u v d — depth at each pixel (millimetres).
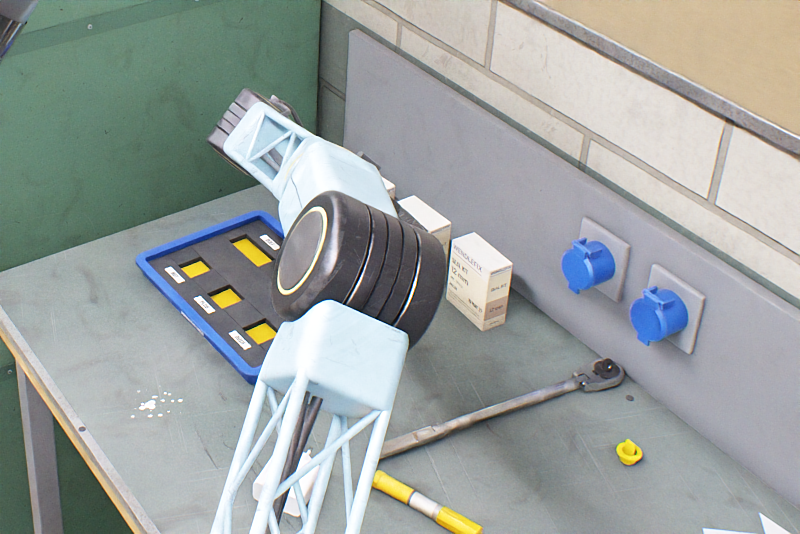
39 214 2046
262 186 2118
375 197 1122
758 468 1535
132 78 2021
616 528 1479
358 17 2074
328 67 2195
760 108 1398
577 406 1654
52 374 1728
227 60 2103
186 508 1519
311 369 977
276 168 1321
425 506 1491
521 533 1476
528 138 1772
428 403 1665
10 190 1997
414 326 1014
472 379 1702
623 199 1638
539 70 1722
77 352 1766
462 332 1786
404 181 2046
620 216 1630
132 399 1682
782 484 1509
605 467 1562
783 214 1428
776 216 1438
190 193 2191
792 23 1334
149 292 1878
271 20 2112
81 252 1968
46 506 2103
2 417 2200
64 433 2293
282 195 1196
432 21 1903
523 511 1504
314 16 2156
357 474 1560
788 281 1447
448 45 1884
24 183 2004
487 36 1800
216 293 1851
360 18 2069
